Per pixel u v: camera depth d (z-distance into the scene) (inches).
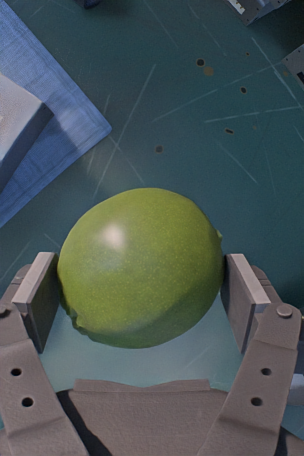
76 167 9.10
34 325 3.75
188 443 2.06
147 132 9.28
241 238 10.08
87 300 4.13
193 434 2.14
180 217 4.54
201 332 10.27
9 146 7.18
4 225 8.96
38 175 8.91
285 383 2.34
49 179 8.97
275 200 10.11
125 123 9.16
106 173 9.25
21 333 3.05
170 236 4.25
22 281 4.03
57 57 8.61
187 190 9.65
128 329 4.12
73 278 4.21
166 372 10.27
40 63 8.51
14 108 7.08
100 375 9.94
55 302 4.77
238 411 2.10
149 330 4.19
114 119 9.10
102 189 9.28
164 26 8.95
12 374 2.34
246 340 4.04
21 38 8.29
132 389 2.60
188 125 9.43
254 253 10.21
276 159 9.96
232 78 9.45
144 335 4.24
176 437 2.11
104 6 8.59
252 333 3.88
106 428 2.15
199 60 9.24
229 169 9.77
